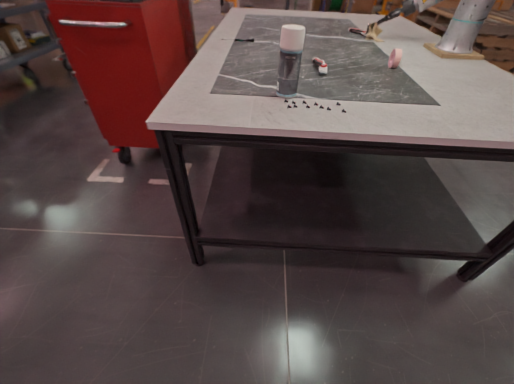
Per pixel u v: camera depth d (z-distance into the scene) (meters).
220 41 1.243
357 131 0.659
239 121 0.675
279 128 0.656
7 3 2.335
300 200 1.187
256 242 1.025
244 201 1.170
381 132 0.660
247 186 1.244
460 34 1.140
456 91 0.883
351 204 1.180
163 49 1.343
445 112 0.759
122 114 1.434
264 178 1.292
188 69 0.946
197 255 1.113
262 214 1.116
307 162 1.403
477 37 2.798
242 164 1.369
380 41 1.350
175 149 0.726
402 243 1.030
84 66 1.260
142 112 1.422
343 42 1.305
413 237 1.054
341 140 0.681
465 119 0.731
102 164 1.695
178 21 1.545
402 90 0.866
